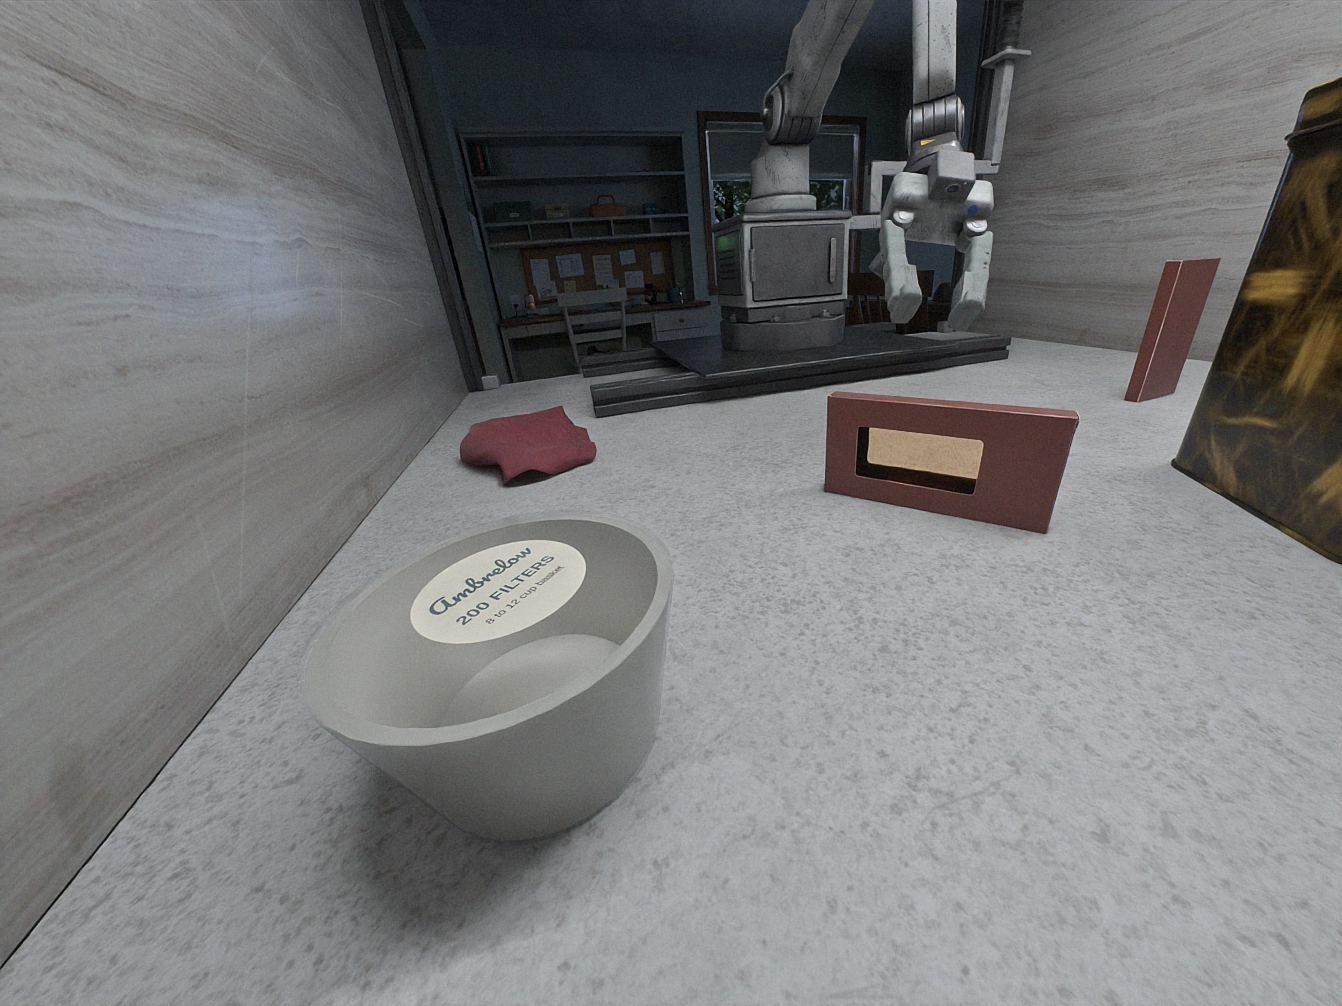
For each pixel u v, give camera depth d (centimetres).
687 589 28.1
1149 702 18.5
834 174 391.7
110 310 20.4
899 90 378.4
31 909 13.8
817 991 11.6
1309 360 27.2
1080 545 29.0
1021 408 29.1
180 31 27.9
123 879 14.9
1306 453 27.3
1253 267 31.1
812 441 50.2
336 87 51.1
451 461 52.9
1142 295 79.6
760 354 76.4
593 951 12.7
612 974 12.2
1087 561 27.5
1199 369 68.1
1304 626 21.3
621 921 13.3
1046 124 88.9
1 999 12.2
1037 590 25.5
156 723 18.9
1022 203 97.1
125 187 22.3
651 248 365.5
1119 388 61.4
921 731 18.3
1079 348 89.0
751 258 73.1
